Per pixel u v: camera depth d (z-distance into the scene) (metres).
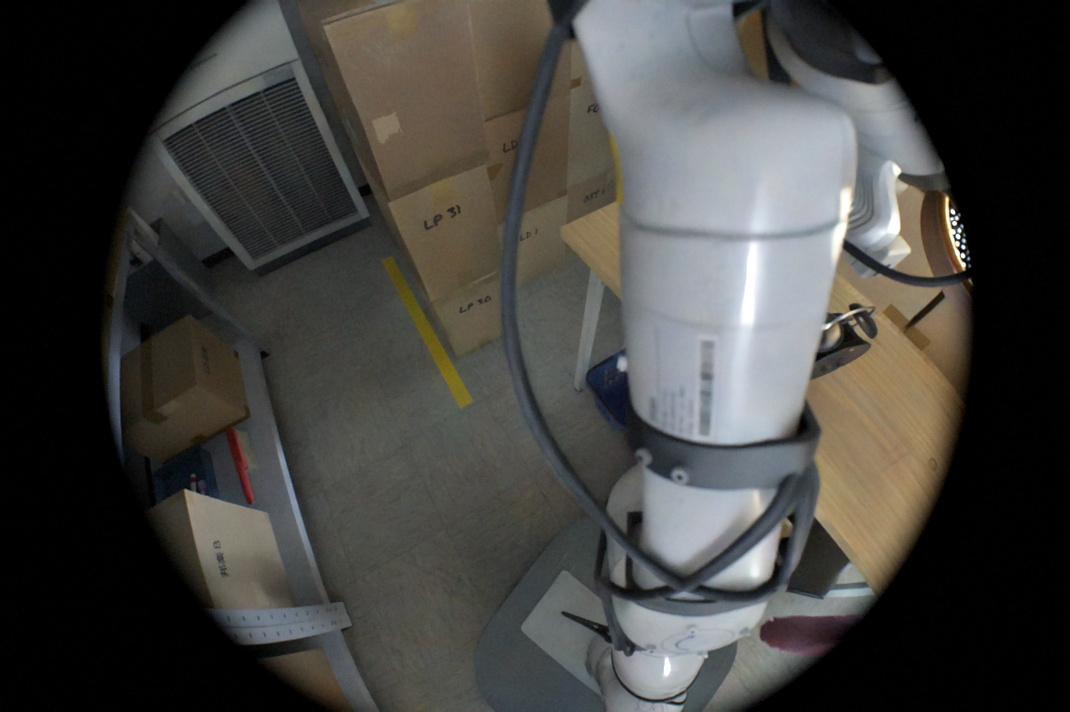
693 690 0.645
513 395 1.327
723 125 0.083
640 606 0.175
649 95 0.098
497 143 1.038
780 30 0.122
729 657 0.674
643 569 0.167
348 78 0.577
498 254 1.108
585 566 0.789
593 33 0.101
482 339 1.394
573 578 0.769
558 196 1.329
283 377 1.387
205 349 1.103
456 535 1.091
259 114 1.244
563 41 0.108
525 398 0.146
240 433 1.155
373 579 1.025
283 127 1.324
